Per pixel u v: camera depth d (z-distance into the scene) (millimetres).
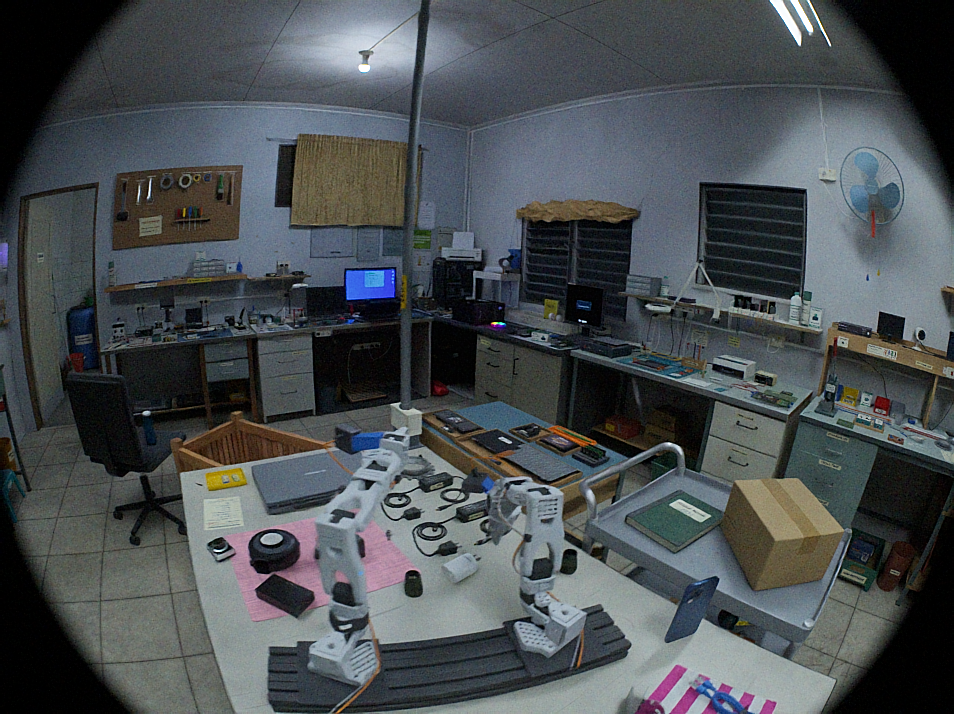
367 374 4375
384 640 661
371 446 755
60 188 2222
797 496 802
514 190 4135
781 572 673
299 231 3746
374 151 3921
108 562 1423
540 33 2148
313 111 3518
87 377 1425
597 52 2322
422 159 4300
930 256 1412
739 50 1804
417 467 1328
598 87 2974
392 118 3974
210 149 3053
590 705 524
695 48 1958
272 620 658
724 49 1856
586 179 3442
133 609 1218
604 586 823
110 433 1488
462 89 3285
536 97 3395
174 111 2735
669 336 3028
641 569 1250
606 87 2946
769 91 2059
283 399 3403
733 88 2265
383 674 539
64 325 3882
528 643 605
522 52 2462
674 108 2676
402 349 1418
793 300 2149
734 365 2401
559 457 1320
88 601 1125
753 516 775
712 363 2749
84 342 4128
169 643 1129
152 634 1135
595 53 2343
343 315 3920
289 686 483
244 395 3445
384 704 505
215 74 2363
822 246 2027
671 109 2697
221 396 3401
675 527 921
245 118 3162
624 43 2119
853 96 1580
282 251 3693
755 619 616
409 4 1815
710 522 926
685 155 2697
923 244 1441
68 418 2796
